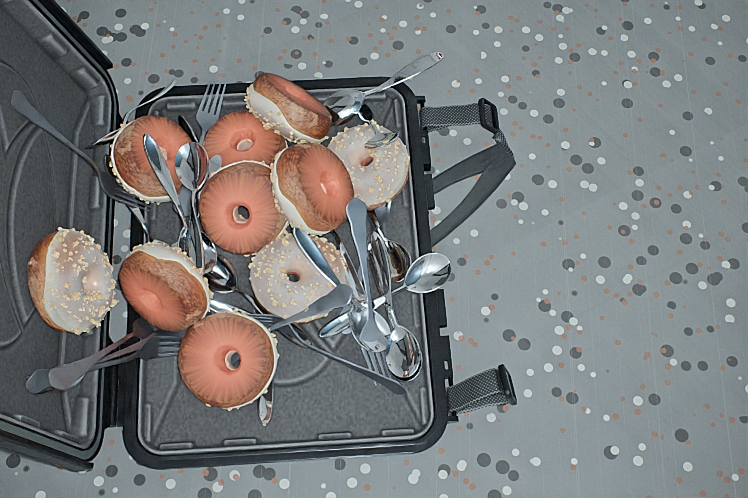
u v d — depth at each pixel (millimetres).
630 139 1005
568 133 1007
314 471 862
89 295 821
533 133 1006
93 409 834
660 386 899
